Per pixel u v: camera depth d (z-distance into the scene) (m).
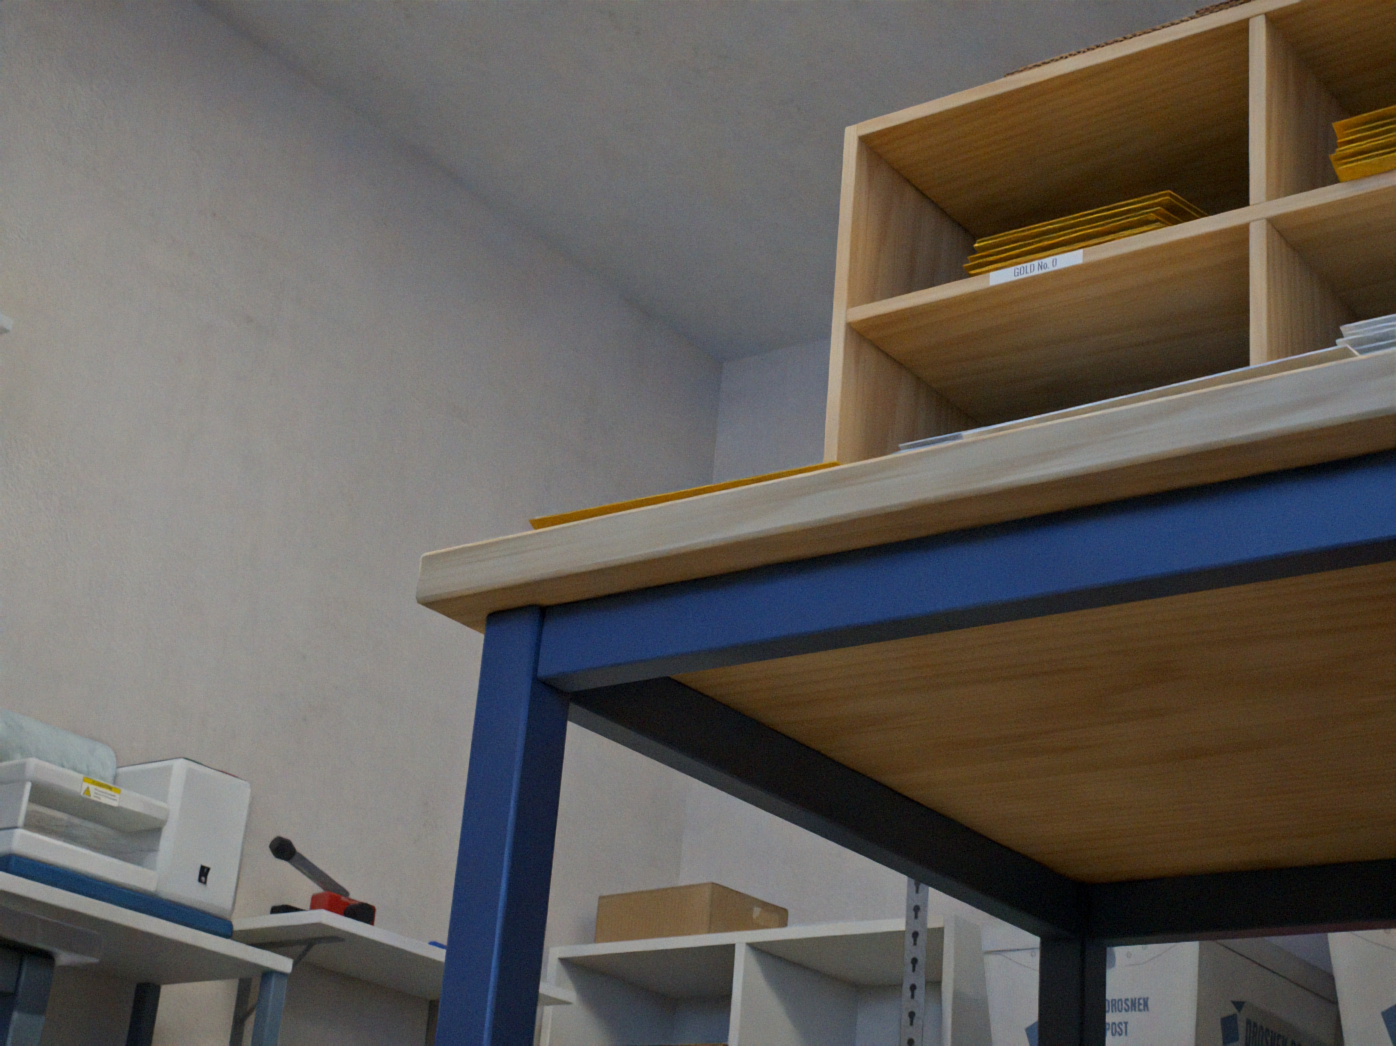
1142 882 1.875
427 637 3.960
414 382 4.039
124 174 3.595
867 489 1.253
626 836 4.297
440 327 4.117
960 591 1.240
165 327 3.609
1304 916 1.788
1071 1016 1.864
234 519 3.656
